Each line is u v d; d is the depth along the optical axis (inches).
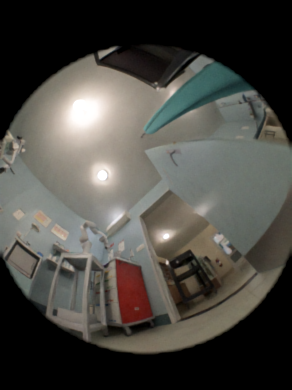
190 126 80.28
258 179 7.20
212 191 22.58
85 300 13.07
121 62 8.40
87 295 14.85
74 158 69.87
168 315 19.14
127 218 93.12
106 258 76.25
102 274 31.60
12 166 28.42
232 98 39.51
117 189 95.30
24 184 42.45
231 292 15.34
